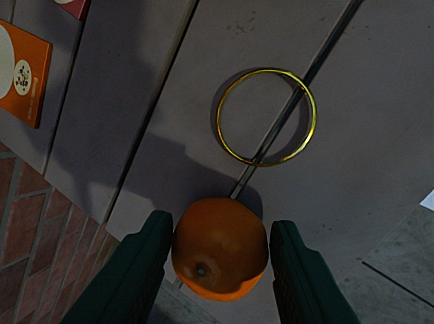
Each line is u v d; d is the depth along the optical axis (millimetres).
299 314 64
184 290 170
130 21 150
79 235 686
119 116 165
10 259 484
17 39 186
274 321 146
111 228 188
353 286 817
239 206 116
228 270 95
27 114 197
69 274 769
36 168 212
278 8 117
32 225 484
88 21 162
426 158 104
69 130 187
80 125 181
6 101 204
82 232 689
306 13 113
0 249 447
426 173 105
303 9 113
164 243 109
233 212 108
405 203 110
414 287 748
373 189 114
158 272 100
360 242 120
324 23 110
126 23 151
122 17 151
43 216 502
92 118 175
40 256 570
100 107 171
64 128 189
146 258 81
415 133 104
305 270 76
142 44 149
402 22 100
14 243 468
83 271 858
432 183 105
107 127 171
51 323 864
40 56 179
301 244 91
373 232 117
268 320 148
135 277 73
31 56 183
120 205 179
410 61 101
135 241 89
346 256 124
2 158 350
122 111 164
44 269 622
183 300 1119
